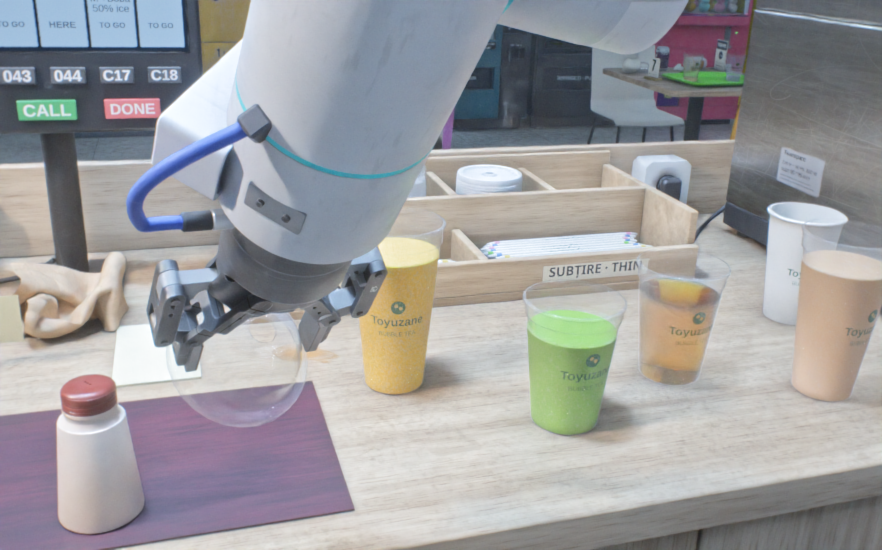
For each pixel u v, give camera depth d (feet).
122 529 2.129
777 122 4.114
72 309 3.319
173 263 1.606
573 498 2.336
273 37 1.116
